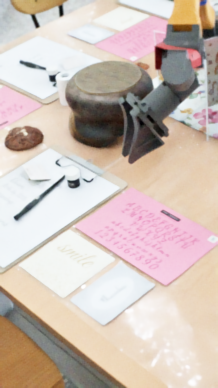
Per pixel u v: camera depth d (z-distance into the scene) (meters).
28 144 1.575
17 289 1.234
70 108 1.556
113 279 1.226
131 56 1.876
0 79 1.853
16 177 1.489
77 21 2.101
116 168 1.485
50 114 1.687
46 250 1.304
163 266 1.238
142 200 1.389
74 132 1.575
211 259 1.240
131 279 1.222
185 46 1.305
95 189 1.427
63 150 1.554
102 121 1.514
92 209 1.381
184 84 1.243
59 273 1.252
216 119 1.589
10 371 1.463
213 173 1.435
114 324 1.146
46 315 1.178
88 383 1.649
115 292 1.201
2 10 4.176
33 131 1.600
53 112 1.693
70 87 1.540
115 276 1.232
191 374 1.048
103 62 1.599
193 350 1.084
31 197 1.429
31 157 1.546
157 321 1.141
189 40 1.303
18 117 1.691
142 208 1.370
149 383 1.044
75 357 1.717
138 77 1.528
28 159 1.541
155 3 2.134
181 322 1.133
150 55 1.872
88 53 1.921
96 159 1.519
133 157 1.352
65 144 1.578
